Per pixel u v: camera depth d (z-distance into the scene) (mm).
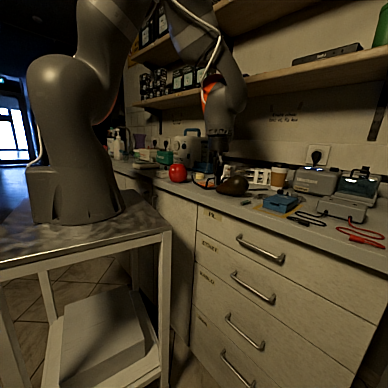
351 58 553
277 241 476
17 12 2466
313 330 445
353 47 591
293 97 906
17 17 2575
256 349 582
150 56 1373
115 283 1375
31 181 486
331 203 470
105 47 453
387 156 663
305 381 480
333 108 802
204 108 617
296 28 853
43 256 388
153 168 1093
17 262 366
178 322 916
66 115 444
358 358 387
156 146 1715
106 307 823
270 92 915
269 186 797
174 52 1288
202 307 753
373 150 687
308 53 835
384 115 697
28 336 983
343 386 416
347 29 732
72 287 1315
